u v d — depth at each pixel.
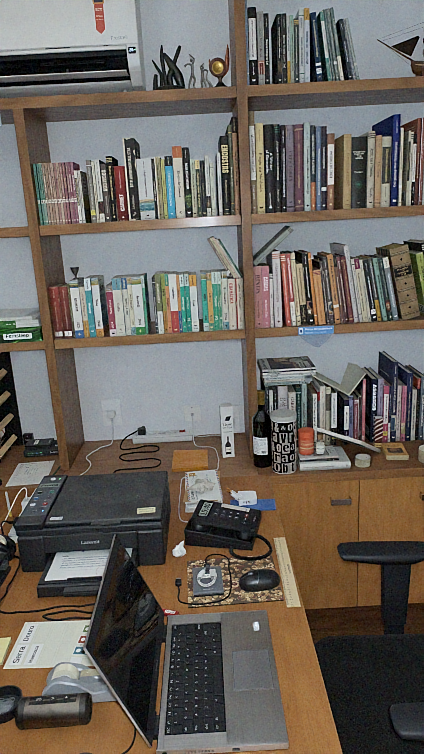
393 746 1.290
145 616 1.246
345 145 1.985
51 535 1.555
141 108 2.029
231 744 1.023
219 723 1.067
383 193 2.035
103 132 2.217
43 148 2.142
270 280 2.105
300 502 2.172
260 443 2.164
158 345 2.450
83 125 2.209
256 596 1.437
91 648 0.972
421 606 2.350
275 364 2.350
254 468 2.192
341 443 2.382
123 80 2.106
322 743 1.034
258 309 2.133
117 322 2.133
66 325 2.132
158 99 1.922
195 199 2.024
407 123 2.073
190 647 1.260
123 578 1.226
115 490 1.707
